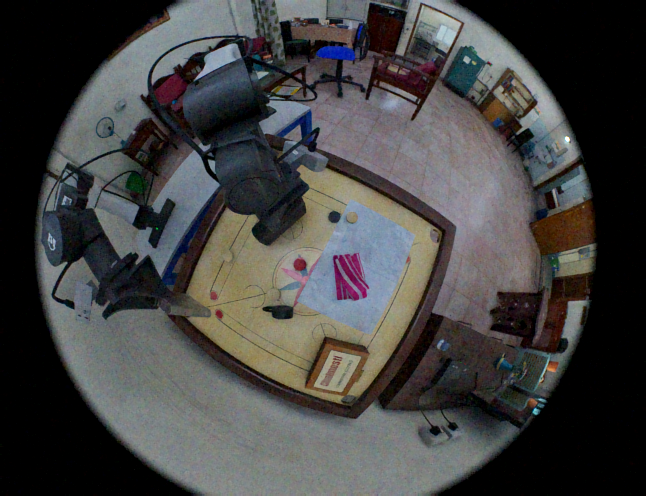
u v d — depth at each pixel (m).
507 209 1.104
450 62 1.070
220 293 0.375
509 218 1.082
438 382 0.348
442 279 0.357
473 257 1.011
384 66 0.903
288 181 0.241
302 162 0.247
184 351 0.298
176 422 0.083
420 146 1.203
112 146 0.516
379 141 1.198
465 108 1.500
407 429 0.244
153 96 0.053
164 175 1.193
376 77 0.979
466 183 1.141
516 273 0.954
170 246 0.423
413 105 1.349
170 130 1.188
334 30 0.890
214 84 0.074
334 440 0.203
